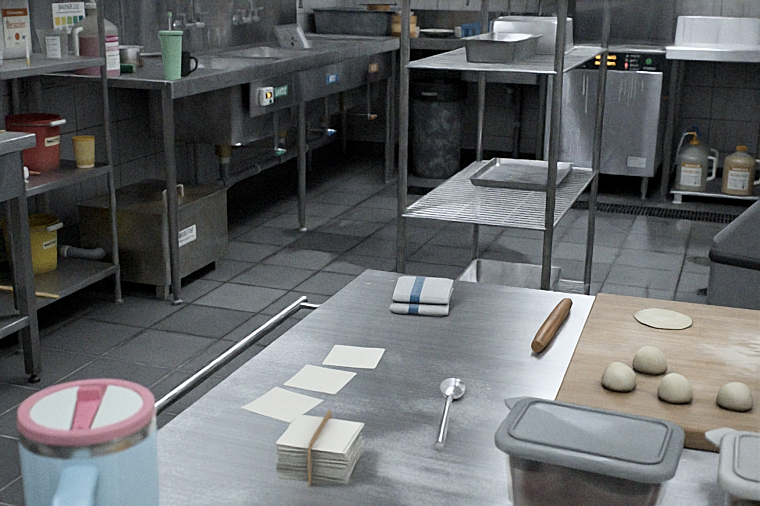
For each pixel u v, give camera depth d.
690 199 5.842
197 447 1.069
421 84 6.144
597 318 1.401
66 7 4.084
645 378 1.198
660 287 4.223
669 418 1.092
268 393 1.204
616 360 1.252
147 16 4.643
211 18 5.196
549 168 2.652
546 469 0.927
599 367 1.229
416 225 5.178
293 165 6.400
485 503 0.965
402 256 2.867
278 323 1.509
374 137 7.035
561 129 5.816
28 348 3.150
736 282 2.465
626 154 5.725
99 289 4.104
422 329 1.424
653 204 5.707
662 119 5.903
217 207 4.276
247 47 5.414
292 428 1.032
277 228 5.085
